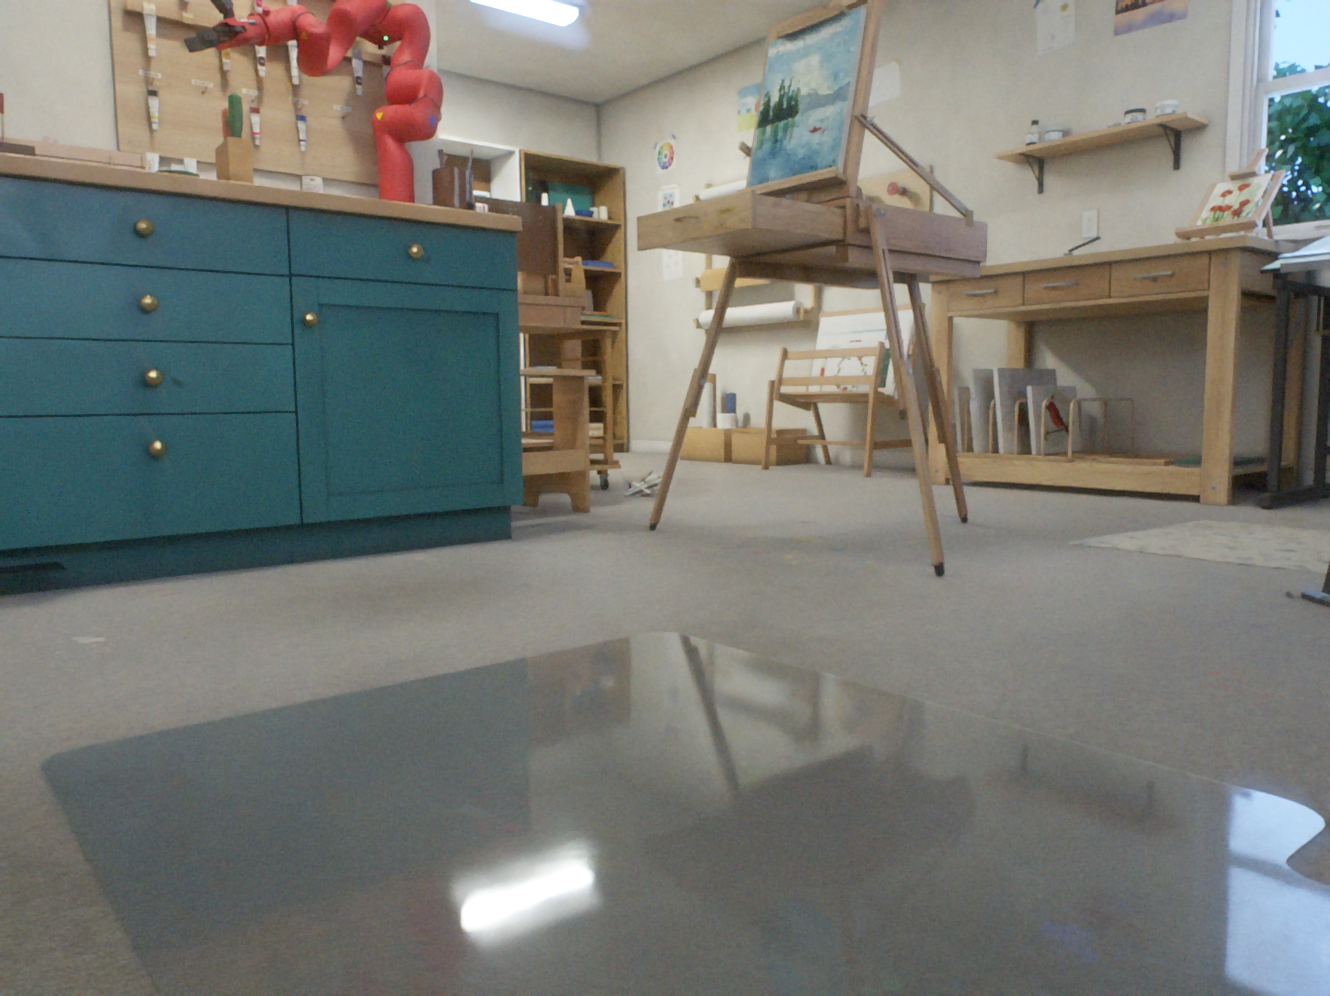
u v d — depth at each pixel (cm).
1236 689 130.6
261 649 156.3
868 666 143.3
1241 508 332.2
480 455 261.5
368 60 283.0
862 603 186.6
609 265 680.4
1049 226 449.4
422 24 271.5
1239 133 385.5
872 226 231.5
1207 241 334.4
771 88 256.3
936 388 286.9
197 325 214.9
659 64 618.5
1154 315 416.4
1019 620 171.4
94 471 204.4
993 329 474.8
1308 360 373.9
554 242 448.9
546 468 322.8
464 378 257.0
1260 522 296.3
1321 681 133.9
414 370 248.1
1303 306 370.6
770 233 223.3
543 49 590.0
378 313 241.1
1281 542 256.2
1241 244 326.4
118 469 207.2
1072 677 136.8
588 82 652.6
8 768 106.5
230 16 234.9
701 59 610.1
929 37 490.6
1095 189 431.9
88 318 201.8
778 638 160.3
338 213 233.1
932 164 494.4
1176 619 171.1
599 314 680.0
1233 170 388.0
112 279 204.0
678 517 321.7
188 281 213.1
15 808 96.0
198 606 189.4
